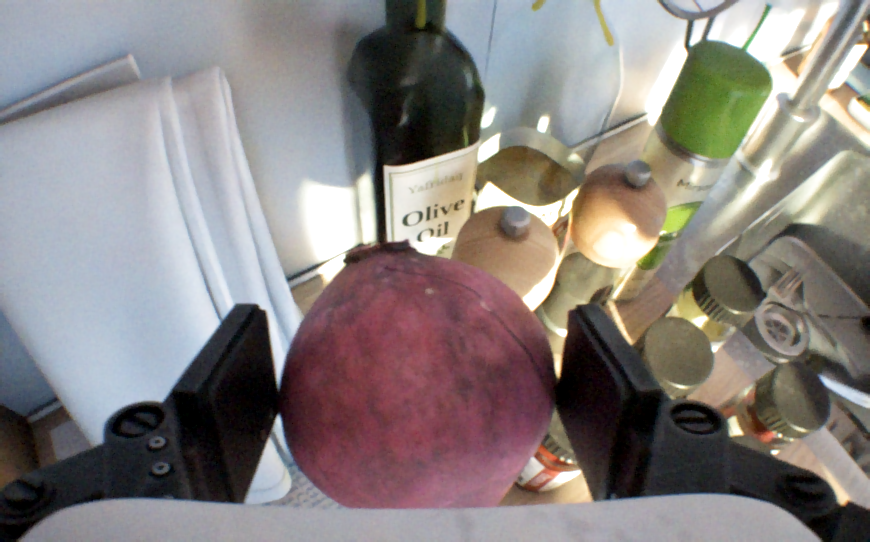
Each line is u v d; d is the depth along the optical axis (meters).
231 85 0.232
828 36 0.357
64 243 0.181
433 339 0.102
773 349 0.561
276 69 0.241
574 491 0.306
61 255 0.182
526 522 0.051
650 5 0.375
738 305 0.267
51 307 0.188
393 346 0.100
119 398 0.219
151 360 0.216
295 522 0.050
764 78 0.224
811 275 0.629
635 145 0.493
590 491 0.099
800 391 0.238
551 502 0.302
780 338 0.595
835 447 0.321
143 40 0.188
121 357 0.212
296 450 0.107
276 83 0.247
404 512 0.053
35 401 0.298
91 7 0.164
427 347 0.100
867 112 0.551
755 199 0.461
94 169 0.171
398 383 0.098
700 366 0.244
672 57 0.461
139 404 0.079
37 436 0.296
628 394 0.086
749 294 0.271
